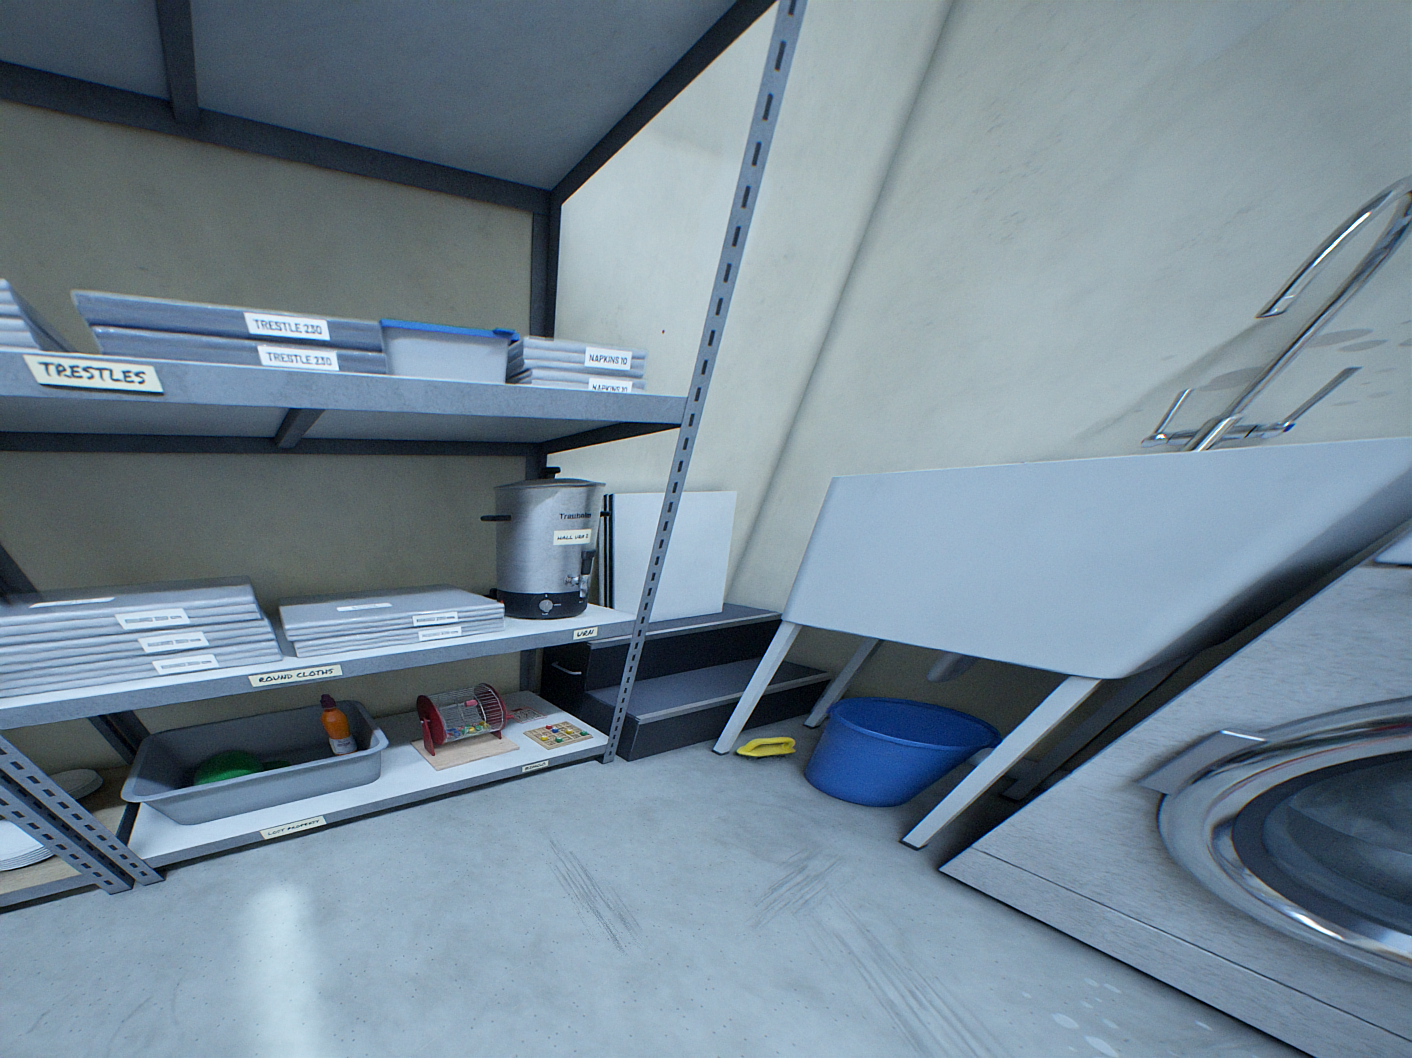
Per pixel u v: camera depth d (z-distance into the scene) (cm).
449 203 75.5
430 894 85.8
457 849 96.9
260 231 69.7
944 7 83.3
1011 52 80.0
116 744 114.0
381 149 68.5
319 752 120.9
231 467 87.1
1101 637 60.5
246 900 85.8
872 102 88.4
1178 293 74.8
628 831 100.5
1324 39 60.2
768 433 128.5
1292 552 48.2
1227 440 72.9
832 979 68.2
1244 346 71.7
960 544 68.6
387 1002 67.1
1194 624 55.2
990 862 78.0
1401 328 62.3
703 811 106.2
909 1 81.0
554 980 69.4
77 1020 66.1
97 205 62.7
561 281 88.0
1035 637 65.8
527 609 94.3
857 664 124.1
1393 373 63.6
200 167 63.9
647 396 65.4
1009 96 81.7
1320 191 63.5
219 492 88.9
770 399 121.8
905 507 72.3
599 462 114.9
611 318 95.3
